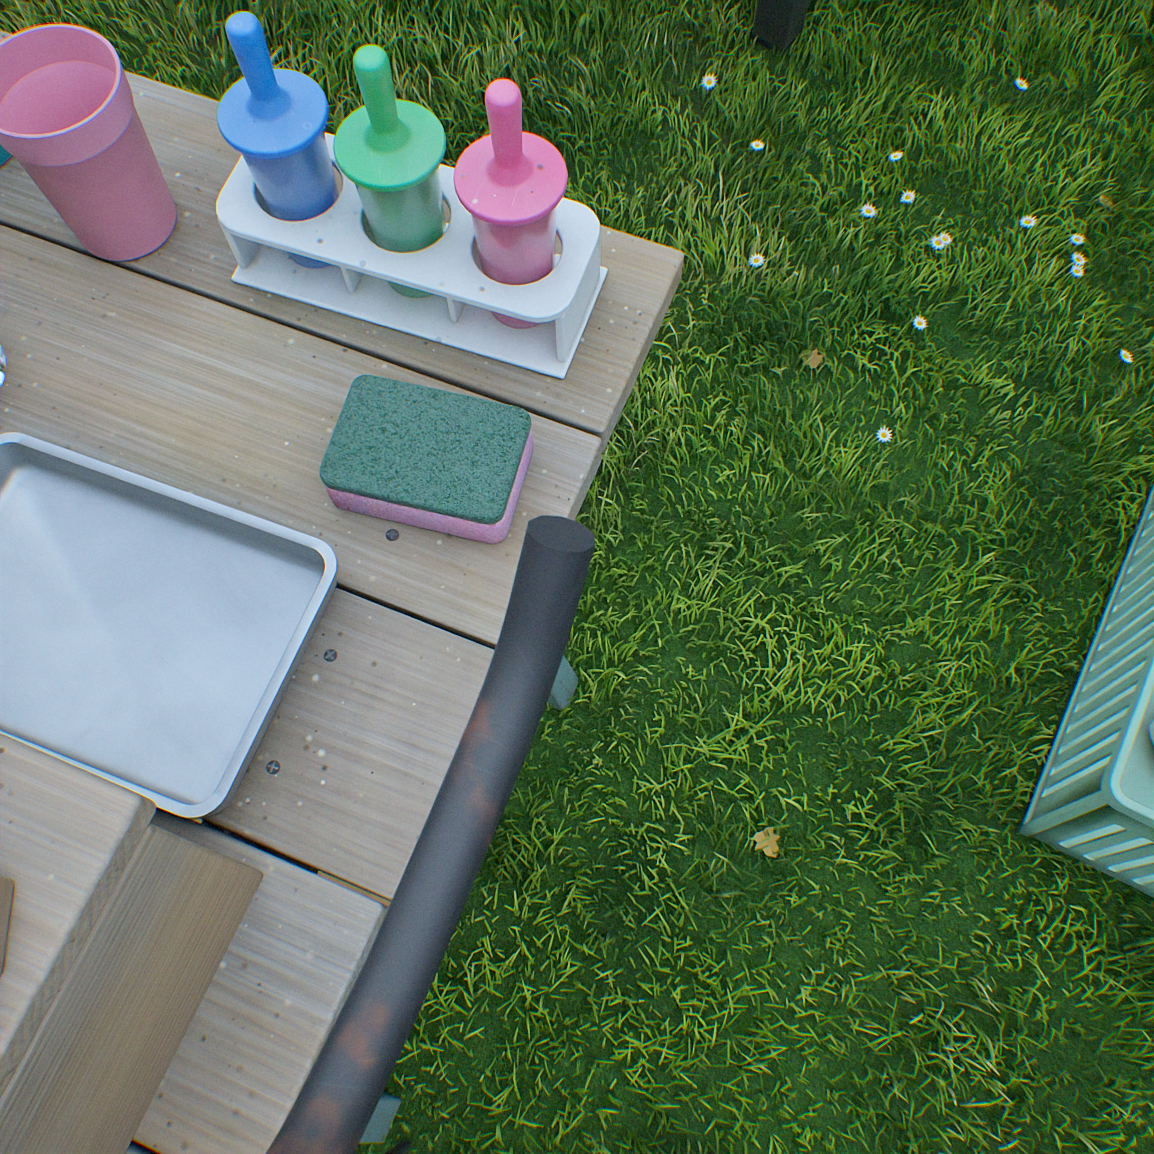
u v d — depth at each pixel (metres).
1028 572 1.362
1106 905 1.238
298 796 0.519
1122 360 1.498
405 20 1.709
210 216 0.645
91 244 0.620
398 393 0.562
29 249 0.638
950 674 1.308
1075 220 1.556
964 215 1.590
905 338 1.515
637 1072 1.149
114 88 0.542
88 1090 0.404
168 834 0.391
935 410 1.471
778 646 1.354
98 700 0.536
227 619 0.550
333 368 0.606
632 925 1.224
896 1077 1.176
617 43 1.675
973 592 1.377
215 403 0.598
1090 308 1.507
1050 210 1.591
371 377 0.566
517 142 0.495
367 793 0.519
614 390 0.599
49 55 0.572
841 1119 1.162
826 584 1.369
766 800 1.285
